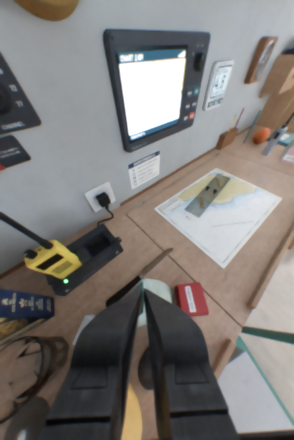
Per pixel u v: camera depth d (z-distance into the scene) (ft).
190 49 1.015
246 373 1.942
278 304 3.114
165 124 1.283
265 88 2.280
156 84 0.998
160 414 0.180
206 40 1.058
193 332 0.185
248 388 1.857
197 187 1.800
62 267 0.947
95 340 0.173
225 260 1.176
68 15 0.600
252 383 1.883
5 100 0.591
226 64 1.370
